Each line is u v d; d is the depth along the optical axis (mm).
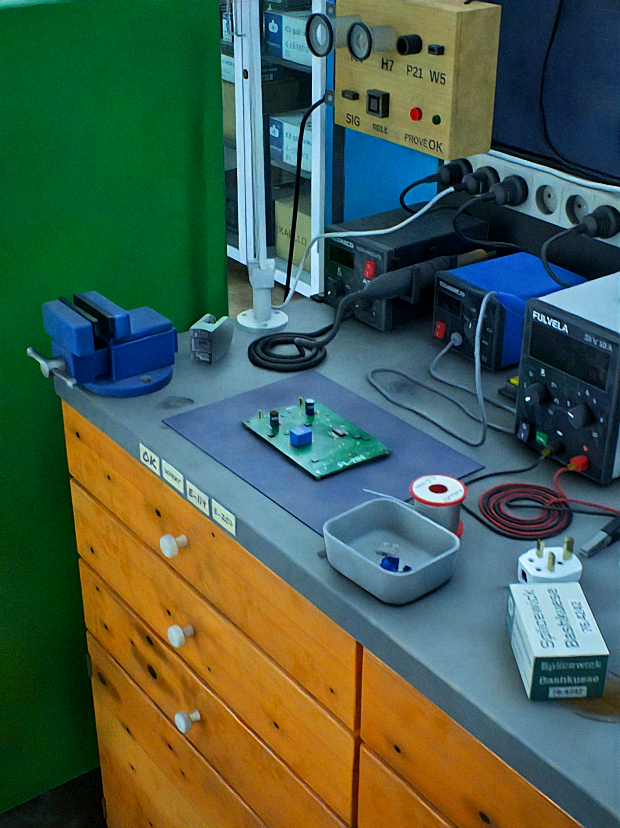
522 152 1599
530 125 1568
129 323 1367
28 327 1546
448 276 1478
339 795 1180
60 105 1454
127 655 1556
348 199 1962
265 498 1206
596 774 870
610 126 1462
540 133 1557
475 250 1575
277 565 1139
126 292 1616
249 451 1287
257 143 1481
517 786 931
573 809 873
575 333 1185
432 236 1552
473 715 943
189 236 1643
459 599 1057
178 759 1512
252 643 1249
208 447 1294
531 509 1189
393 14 1402
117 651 1582
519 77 1559
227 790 1410
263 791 1326
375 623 1027
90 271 1569
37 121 1444
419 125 1420
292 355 1490
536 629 946
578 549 1127
